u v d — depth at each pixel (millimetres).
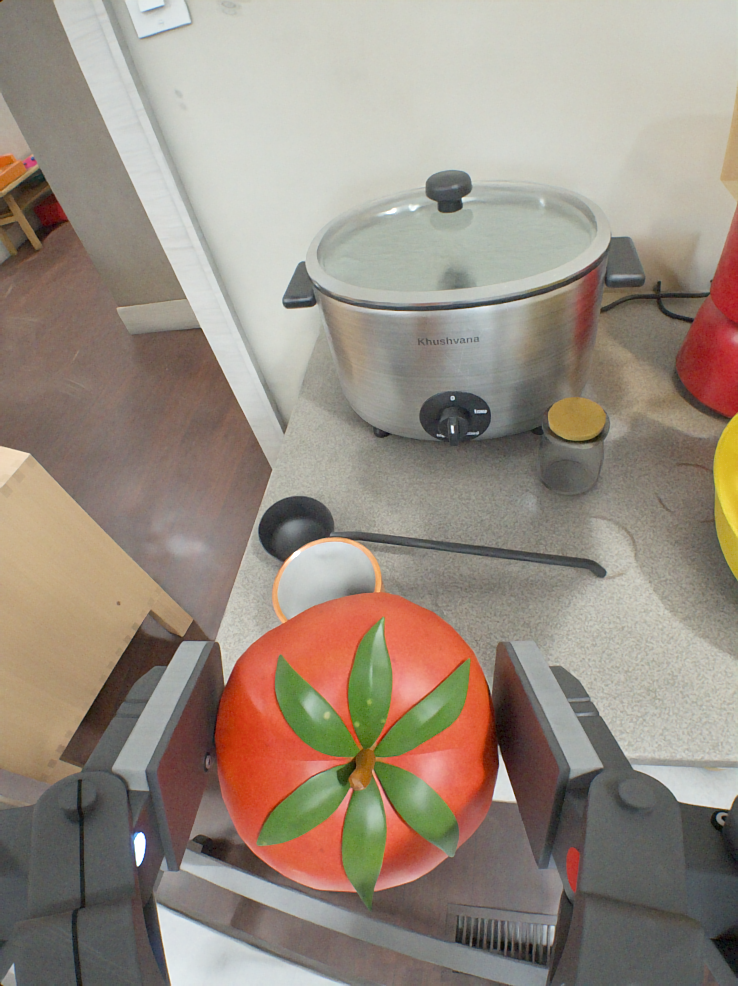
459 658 98
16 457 870
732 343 477
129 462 1813
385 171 628
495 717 110
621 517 481
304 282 549
